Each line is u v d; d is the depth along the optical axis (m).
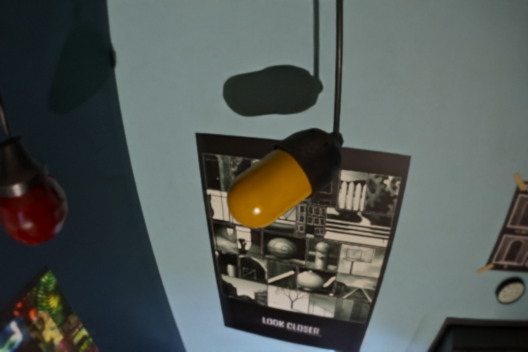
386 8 0.667
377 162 0.856
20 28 0.603
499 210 0.790
